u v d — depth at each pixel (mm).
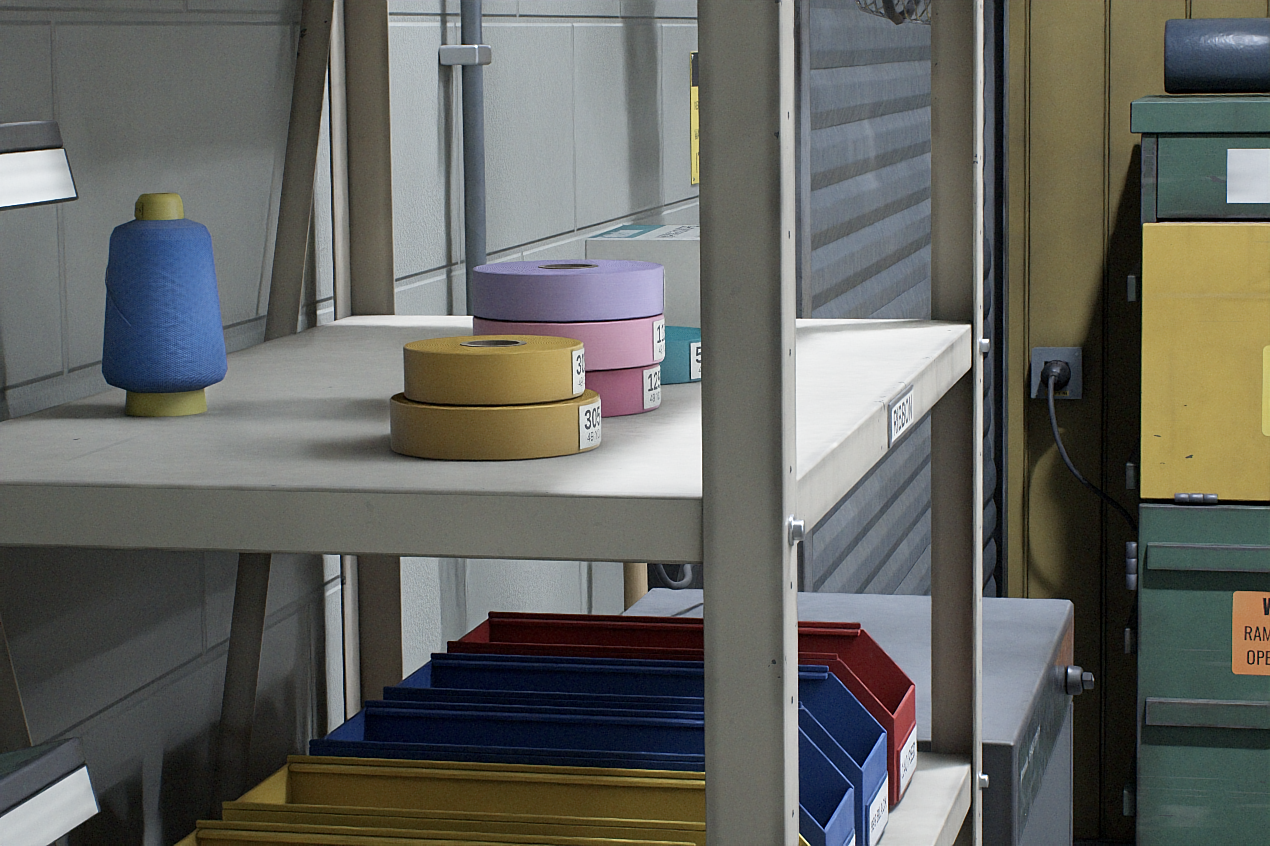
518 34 2658
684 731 1751
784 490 1263
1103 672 6404
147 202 1559
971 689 2065
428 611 2409
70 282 1700
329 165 2148
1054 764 2635
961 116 2018
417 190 2362
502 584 2632
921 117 5097
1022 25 6264
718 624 1273
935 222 2031
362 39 2102
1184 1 6186
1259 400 5618
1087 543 6368
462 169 2487
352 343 1927
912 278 4990
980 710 2058
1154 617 5703
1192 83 5849
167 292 1548
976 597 2025
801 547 3657
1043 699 2320
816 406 1572
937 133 2023
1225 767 5709
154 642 1833
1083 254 6295
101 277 1744
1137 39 6216
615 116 3036
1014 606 2594
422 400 1400
